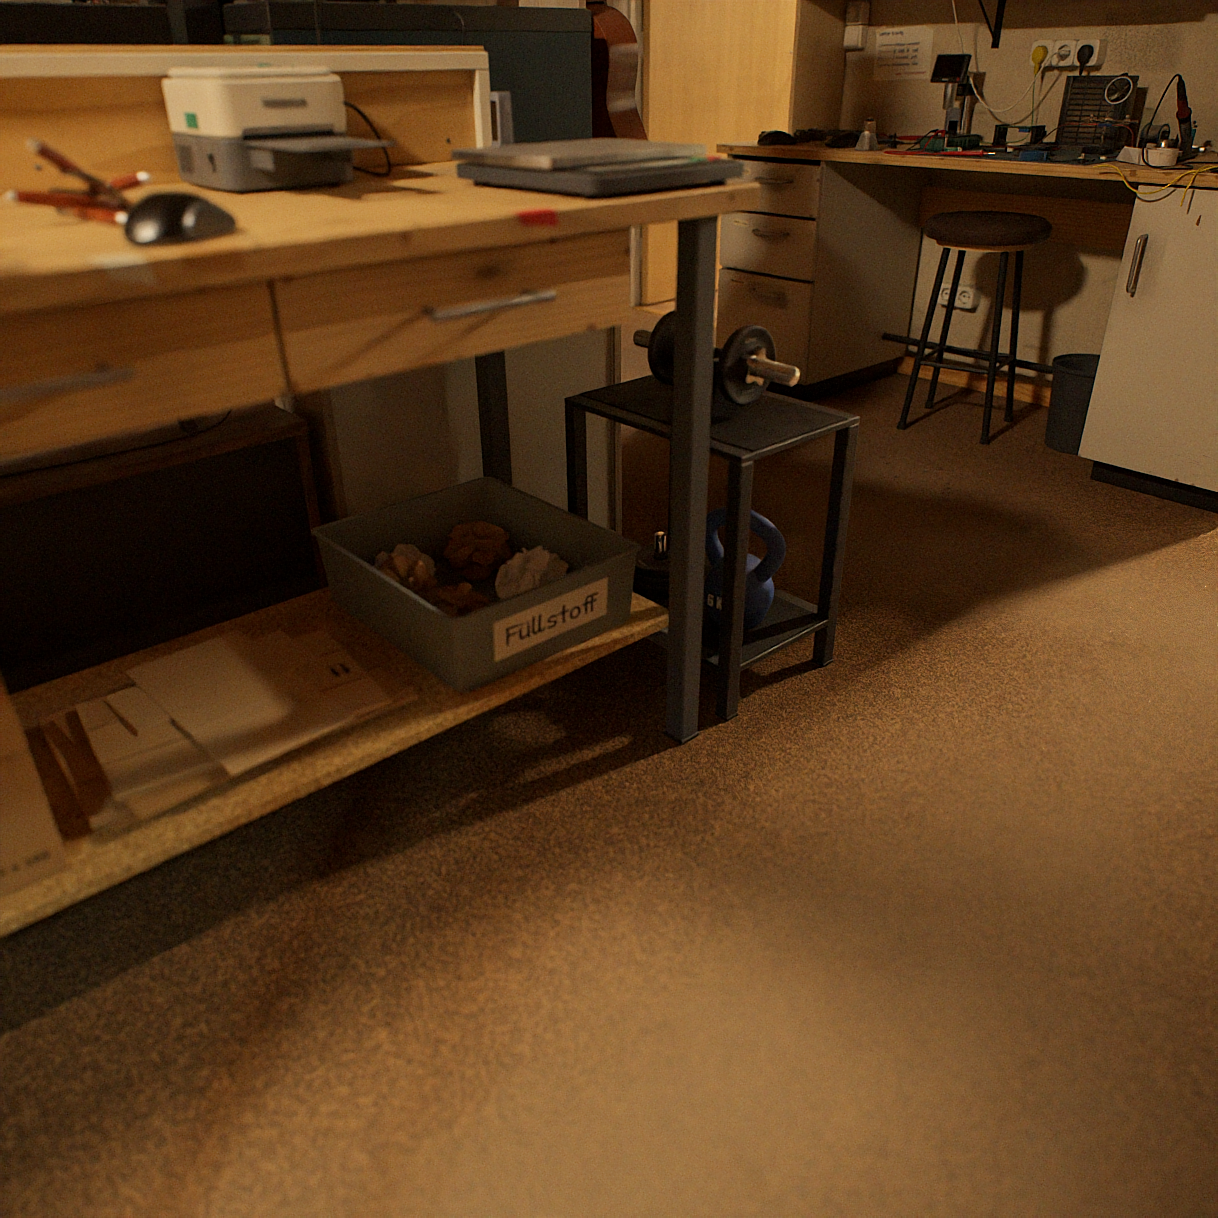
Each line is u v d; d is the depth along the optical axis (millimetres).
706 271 1303
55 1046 1154
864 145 2798
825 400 3310
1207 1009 1181
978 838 1444
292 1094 1097
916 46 3174
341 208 1086
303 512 1702
